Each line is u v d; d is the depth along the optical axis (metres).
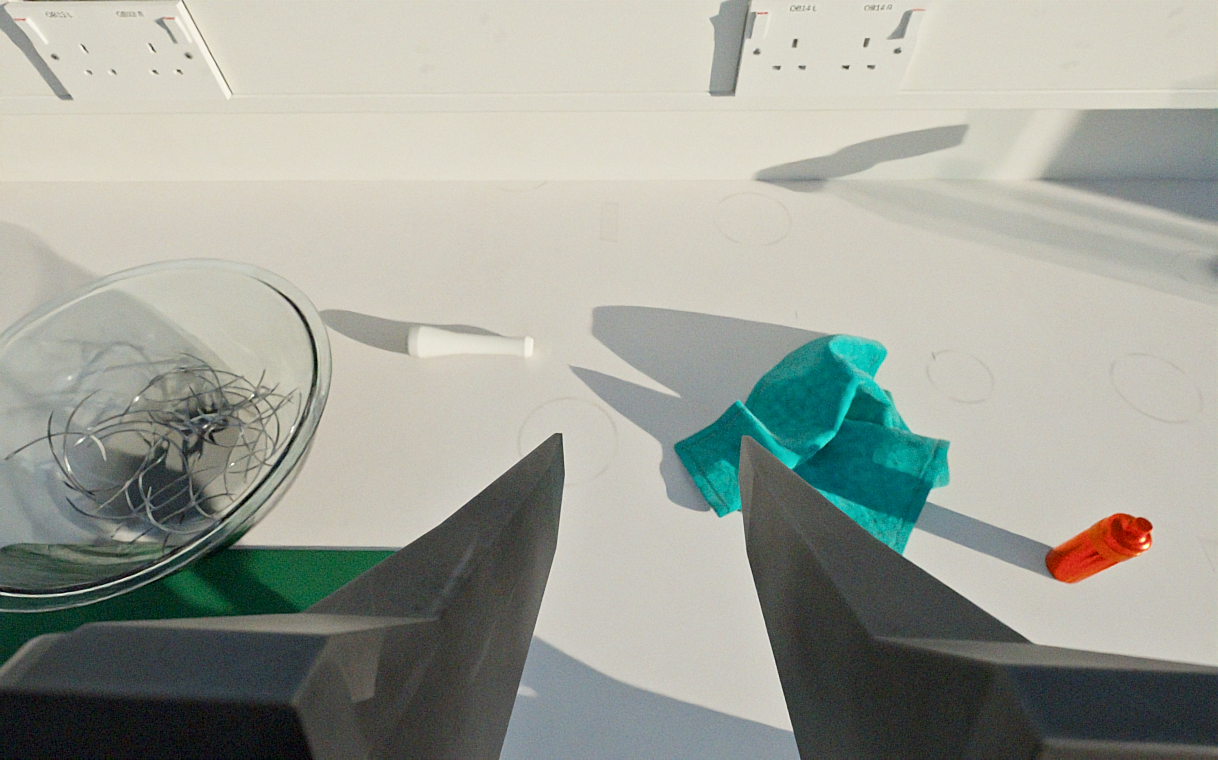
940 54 0.560
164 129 0.705
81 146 0.725
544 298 0.649
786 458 0.508
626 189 0.743
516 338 0.596
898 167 0.731
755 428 0.519
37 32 0.544
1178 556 0.490
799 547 0.088
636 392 0.583
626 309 0.639
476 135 0.705
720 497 0.514
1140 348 0.602
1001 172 0.734
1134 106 0.597
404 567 0.081
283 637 0.051
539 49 0.562
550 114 0.682
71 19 0.537
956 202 0.721
